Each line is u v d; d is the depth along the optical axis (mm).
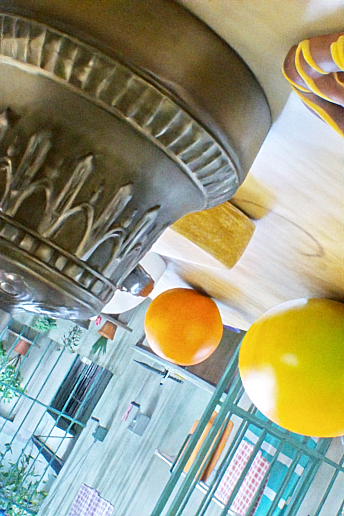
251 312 607
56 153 196
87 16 186
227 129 202
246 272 466
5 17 195
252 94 207
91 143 195
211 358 4995
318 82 175
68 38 186
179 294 631
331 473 3457
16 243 195
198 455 2685
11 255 195
